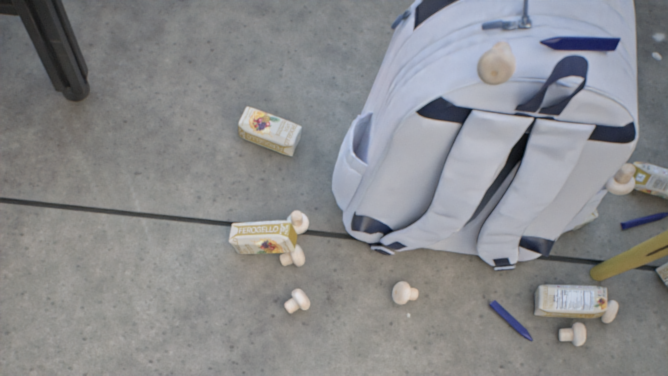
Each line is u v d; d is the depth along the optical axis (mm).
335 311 944
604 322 957
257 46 1055
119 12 1060
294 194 989
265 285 949
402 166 747
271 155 1005
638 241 993
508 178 747
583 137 640
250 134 978
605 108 610
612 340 950
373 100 826
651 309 966
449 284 962
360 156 862
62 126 1002
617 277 977
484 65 576
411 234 863
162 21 1059
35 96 1014
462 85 611
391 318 945
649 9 1107
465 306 954
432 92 636
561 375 933
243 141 1009
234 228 925
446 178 723
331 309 944
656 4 1111
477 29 621
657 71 1075
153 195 979
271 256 962
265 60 1048
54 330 919
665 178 966
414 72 670
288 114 1025
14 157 985
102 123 1006
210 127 1013
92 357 911
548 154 669
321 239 972
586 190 751
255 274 953
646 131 1045
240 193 986
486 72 581
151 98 1022
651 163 1030
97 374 905
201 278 948
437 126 663
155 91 1025
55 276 939
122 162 991
